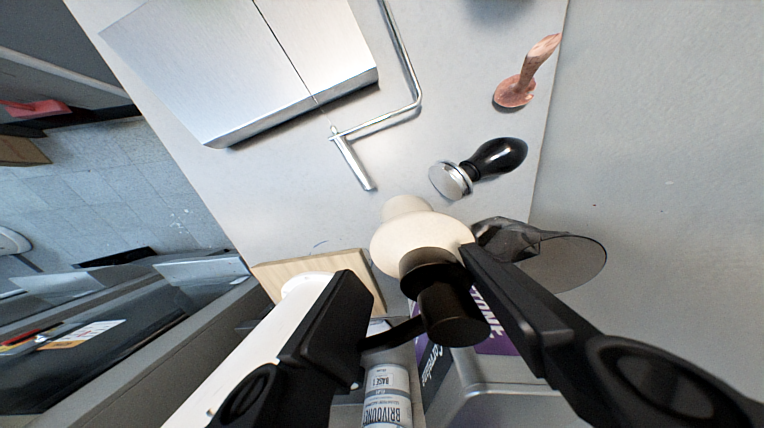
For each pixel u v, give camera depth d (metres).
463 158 0.181
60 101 0.730
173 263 0.713
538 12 0.134
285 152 0.179
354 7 0.133
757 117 0.075
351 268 0.224
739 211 0.083
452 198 0.170
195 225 1.188
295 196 0.200
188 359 0.427
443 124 0.167
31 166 1.016
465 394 0.065
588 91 0.133
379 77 0.152
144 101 0.160
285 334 0.143
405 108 0.146
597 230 0.144
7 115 0.782
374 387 0.515
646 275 0.119
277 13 0.118
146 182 1.057
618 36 0.112
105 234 1.223
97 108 0.805
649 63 0.101
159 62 0.129
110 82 0.658
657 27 0.096
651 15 0.098
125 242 1.252
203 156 0.181
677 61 0.092
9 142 0.902
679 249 0.103
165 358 0.389
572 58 0.139
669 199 0.103
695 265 0.098
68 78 0.605
